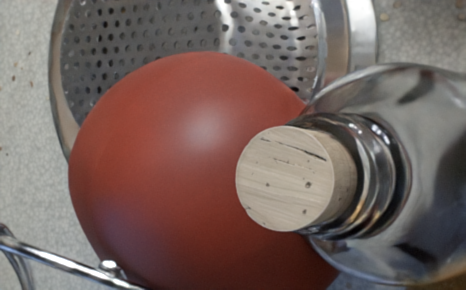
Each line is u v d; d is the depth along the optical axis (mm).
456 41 234
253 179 141
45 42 318
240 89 196
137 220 192
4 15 330
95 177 199
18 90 326
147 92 200
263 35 249
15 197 326
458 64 234
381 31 246
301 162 137
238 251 193
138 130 195
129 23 297
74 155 215
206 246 191
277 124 194
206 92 195
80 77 289
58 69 311
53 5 316
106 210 197
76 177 210
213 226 189
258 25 248
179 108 194
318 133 141
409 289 222
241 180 142
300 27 255
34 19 321
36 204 320
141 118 196
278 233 193
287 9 256
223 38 244
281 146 139
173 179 189
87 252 306
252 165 141
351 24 251
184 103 194
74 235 309
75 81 274
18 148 325
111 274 202
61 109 310
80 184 207
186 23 251
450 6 235
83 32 273
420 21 240
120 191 193
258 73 203
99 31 269
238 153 189
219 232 190
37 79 320
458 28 234
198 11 248
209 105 193
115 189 194
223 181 188
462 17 233
